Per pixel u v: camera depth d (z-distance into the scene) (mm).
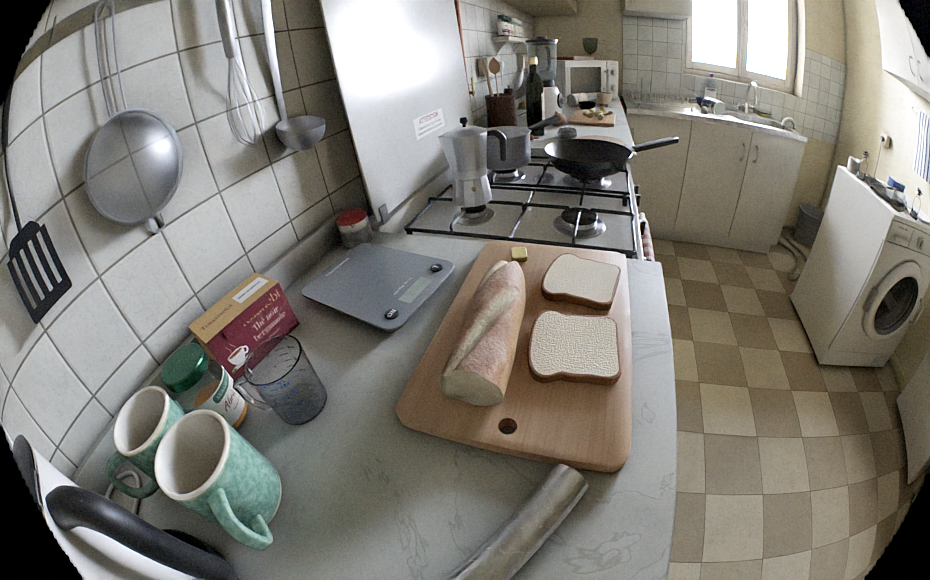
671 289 1708
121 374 268
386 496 253
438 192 903
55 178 165
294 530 221
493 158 880
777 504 687
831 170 1655
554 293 418
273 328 413
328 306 456
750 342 1306
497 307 357
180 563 93
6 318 93
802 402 967
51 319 172
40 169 139
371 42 570
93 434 209
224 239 425
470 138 631
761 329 1352
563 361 329
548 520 202
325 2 441
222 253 424
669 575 641
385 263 532
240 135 414
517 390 321
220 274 424
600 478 248
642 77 2013
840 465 661
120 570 60
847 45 1061
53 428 144
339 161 641
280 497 242
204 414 224
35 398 125
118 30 185
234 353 358
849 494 536
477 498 249
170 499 219
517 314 359
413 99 737
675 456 249
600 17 1881
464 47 1098
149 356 313
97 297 240
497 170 898
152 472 192
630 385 306
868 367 929
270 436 304
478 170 680
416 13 692
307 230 589
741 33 1591
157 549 83
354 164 686
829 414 862
